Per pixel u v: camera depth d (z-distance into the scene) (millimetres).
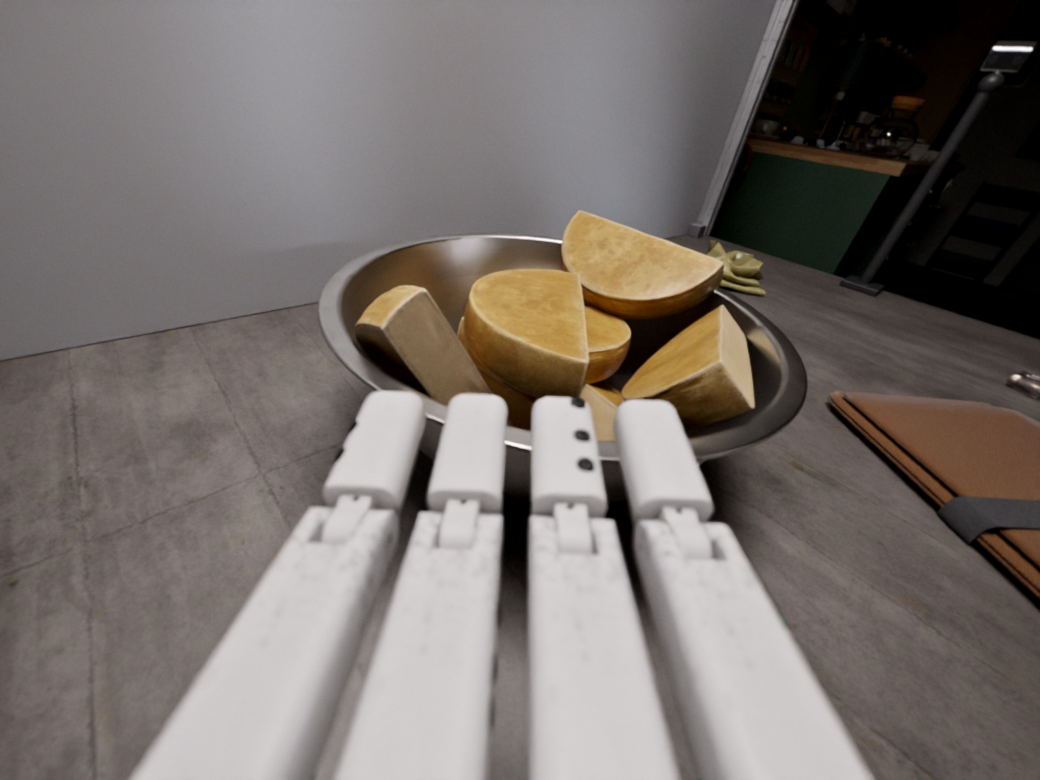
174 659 184
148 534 229
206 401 322
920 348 578
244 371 358
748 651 52
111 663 180
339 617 55
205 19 311
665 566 64
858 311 675
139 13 290
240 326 416
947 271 4065
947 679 216
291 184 401
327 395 345
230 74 335
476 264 380
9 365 329
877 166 1362
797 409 199
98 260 339
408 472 87
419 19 402
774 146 1546
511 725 179
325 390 350
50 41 272
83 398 309
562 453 83
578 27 519
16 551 214
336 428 314
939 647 230
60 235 318
